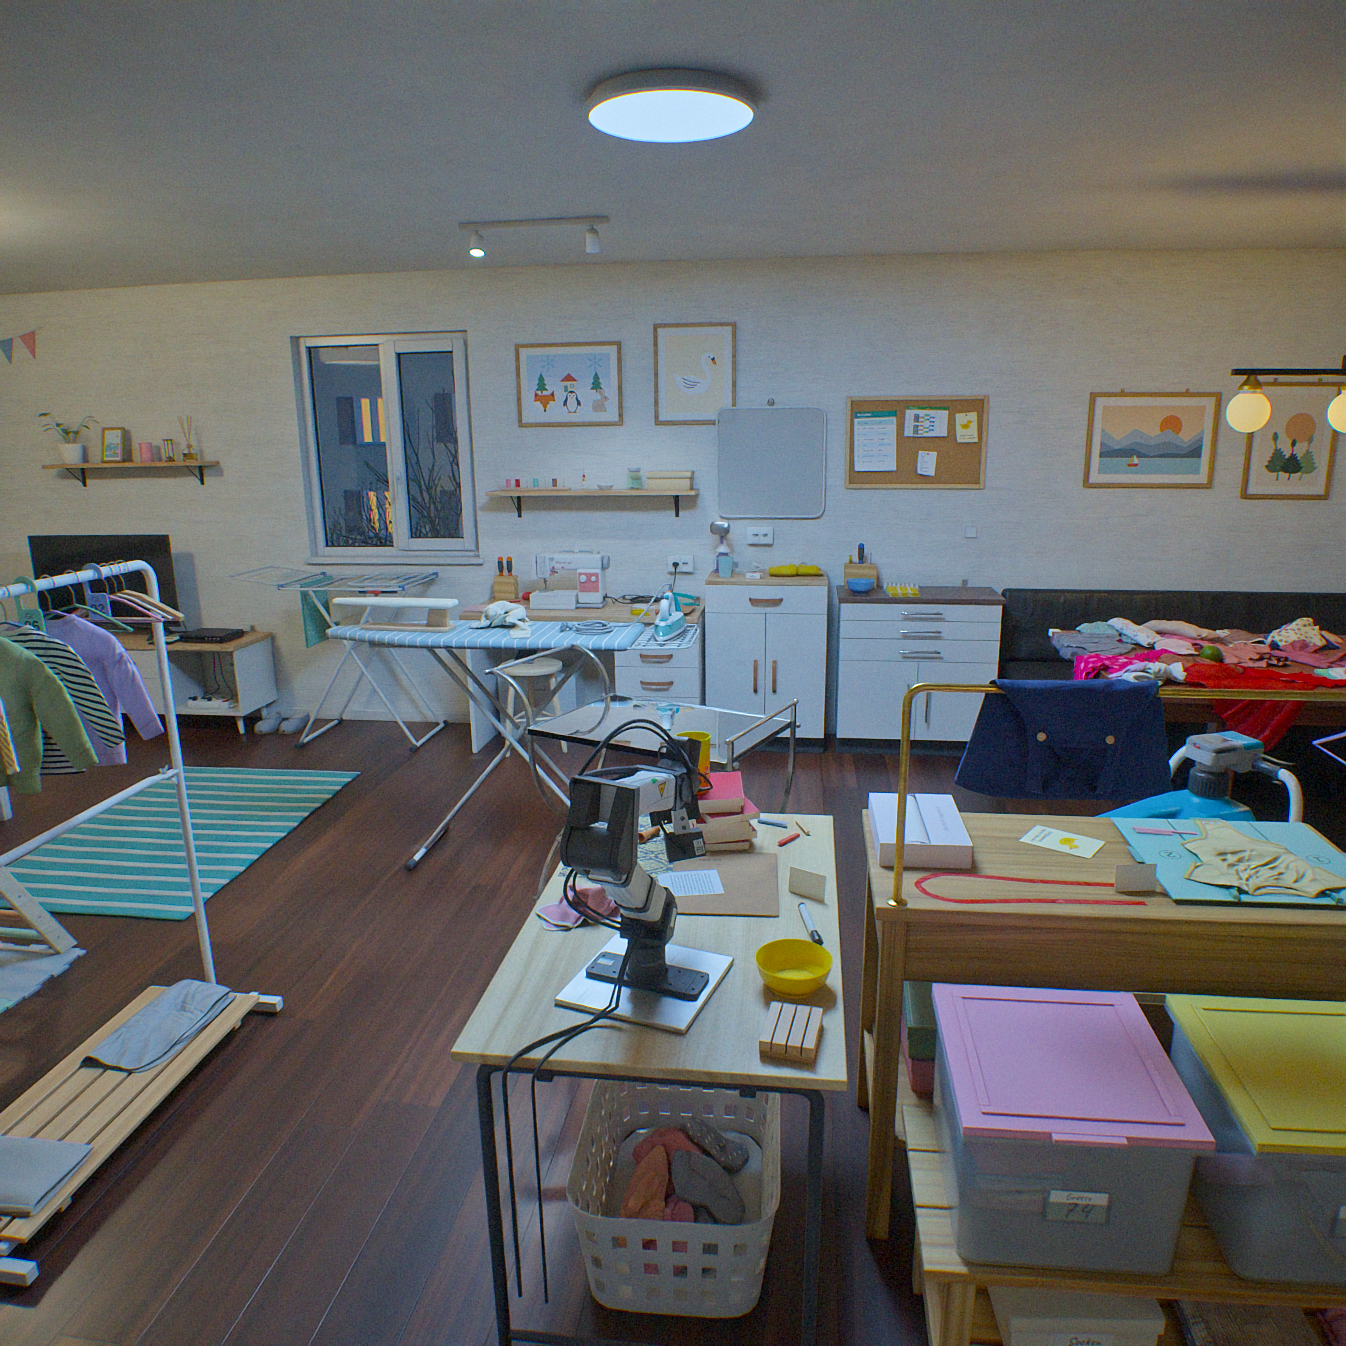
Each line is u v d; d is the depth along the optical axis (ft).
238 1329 5.717
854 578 15.940
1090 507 15.846
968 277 15.241
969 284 15.264
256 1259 6.236
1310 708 10.680
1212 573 15.839
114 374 17.485
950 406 15.719
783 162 10.018
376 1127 7.493
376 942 10.299
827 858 6.730
